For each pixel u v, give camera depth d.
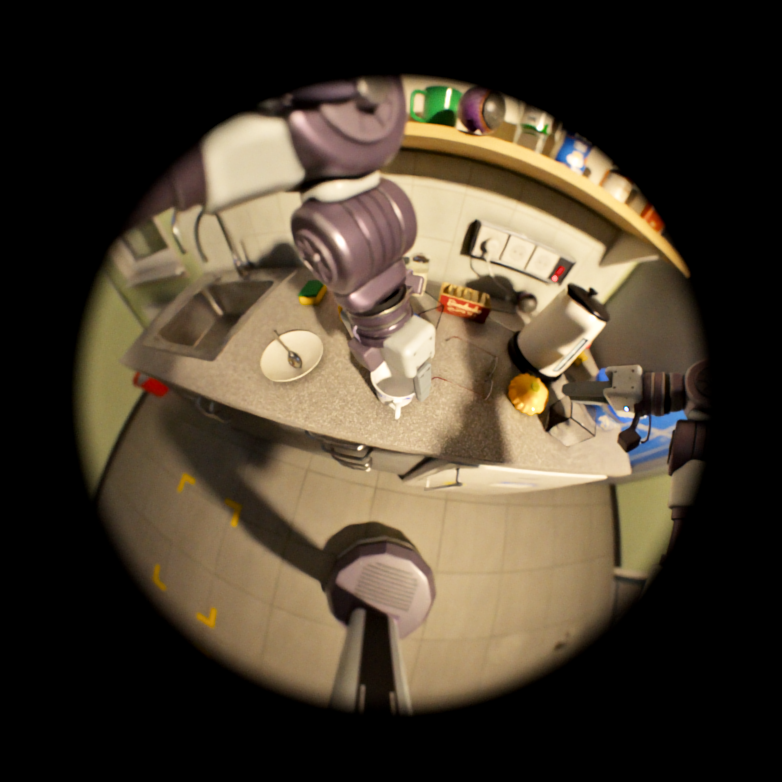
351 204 0.079
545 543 0.913
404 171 0.334
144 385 1.015
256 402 0.343
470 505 1.060
